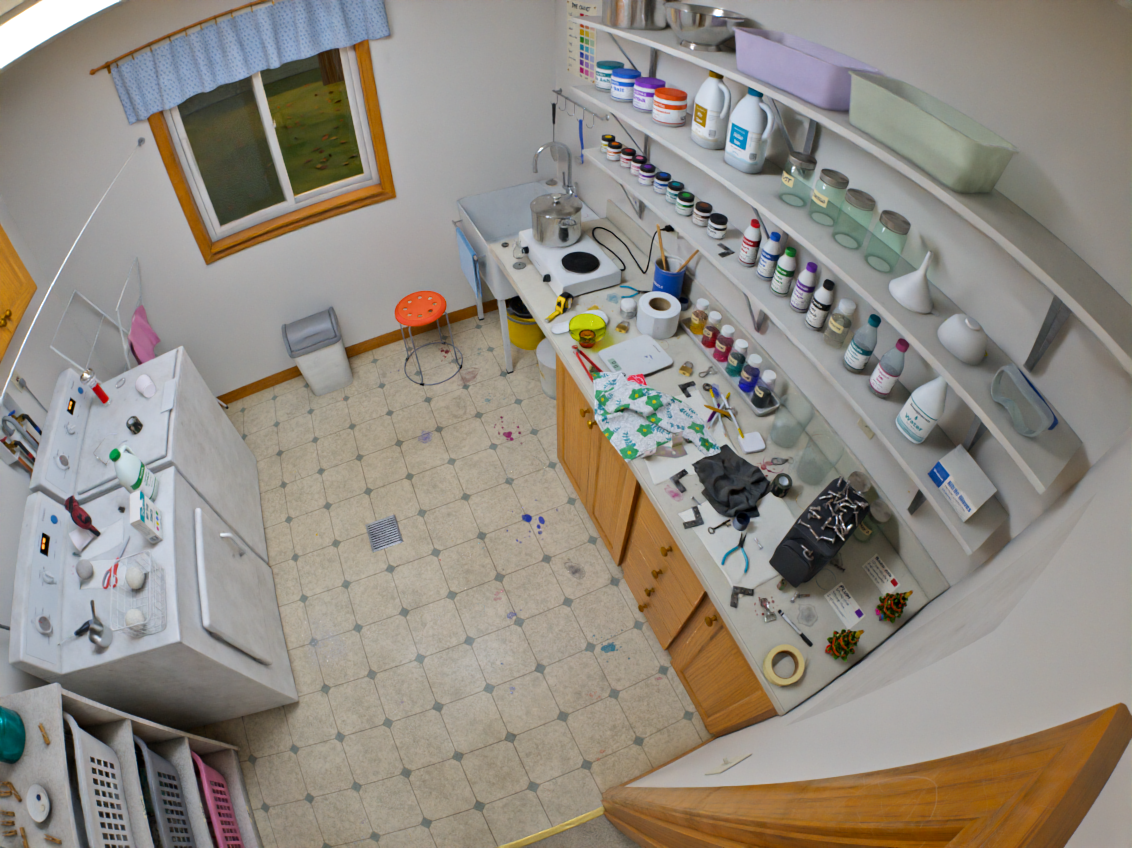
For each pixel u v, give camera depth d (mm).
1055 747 110
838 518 1261
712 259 1546
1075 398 720
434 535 2464
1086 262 610
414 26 1910
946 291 985
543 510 2542
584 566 2361
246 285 2527
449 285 3160
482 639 2155
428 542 2441
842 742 453
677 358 1872
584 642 2142
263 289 2598
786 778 453
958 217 875
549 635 2165
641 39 1293
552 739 1885
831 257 1049
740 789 465
